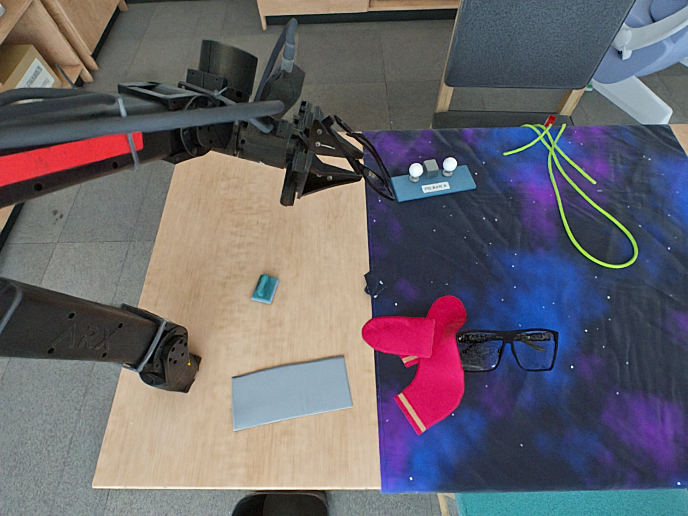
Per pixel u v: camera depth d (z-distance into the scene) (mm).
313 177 448
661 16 1374
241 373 523
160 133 312
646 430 470
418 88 1924
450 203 651
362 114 1844
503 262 592
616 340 527
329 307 566
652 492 657
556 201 646
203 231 641
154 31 2261
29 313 254
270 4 2077
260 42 2166
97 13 2060
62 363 1292
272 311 566
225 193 679
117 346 351
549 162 682
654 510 643
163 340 414
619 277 573
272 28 2231
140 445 482
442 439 474
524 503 655
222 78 370
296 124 437
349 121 1823
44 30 1785
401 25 2203
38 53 1722
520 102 1850
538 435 472
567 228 614
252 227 641
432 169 653
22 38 1819
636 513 642
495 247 605
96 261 1486
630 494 656
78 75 1997
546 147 706
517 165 687
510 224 626
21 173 220
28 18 1733
